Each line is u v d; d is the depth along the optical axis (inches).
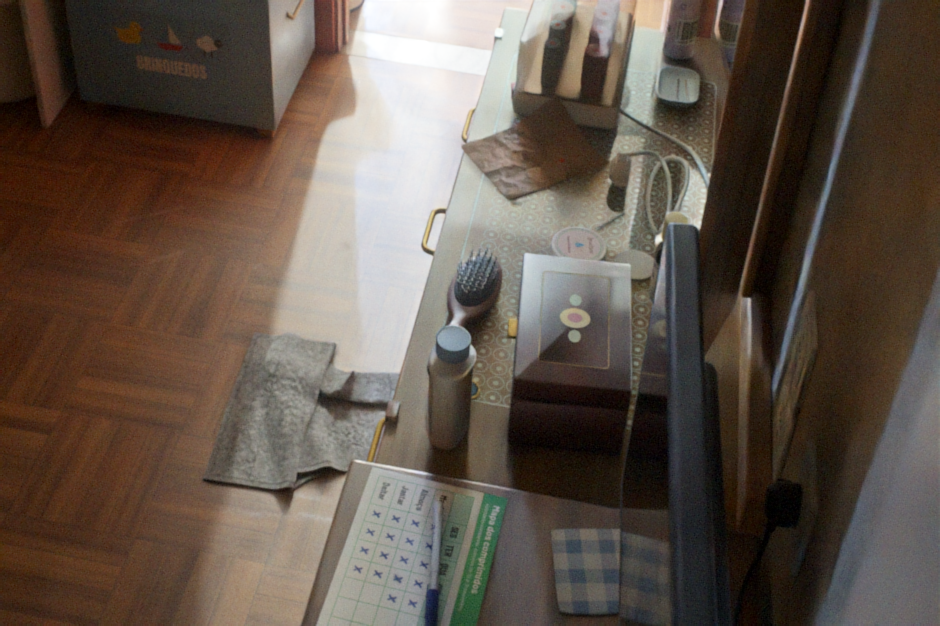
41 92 120.32
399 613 48.69
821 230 50.88
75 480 92.77
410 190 118.71
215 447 95.41
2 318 104.17
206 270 109.51
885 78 42.58
